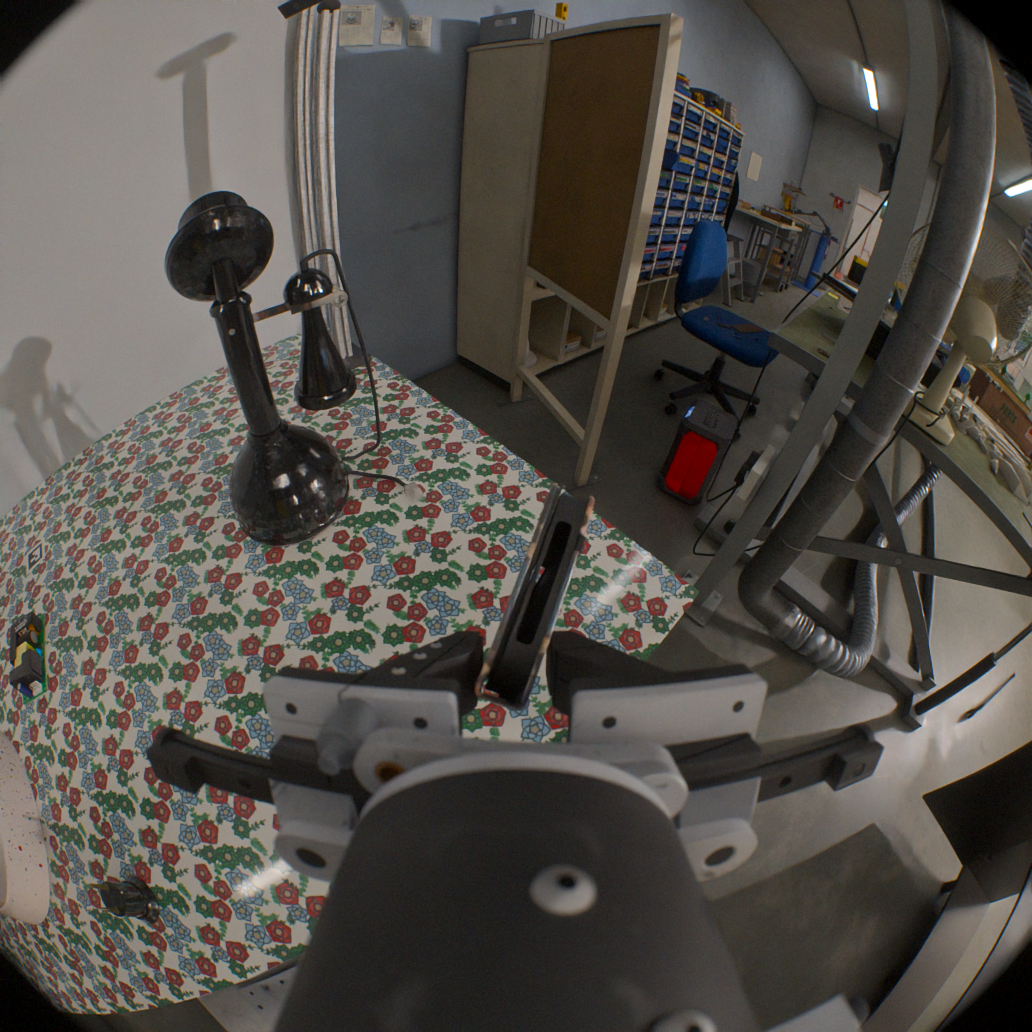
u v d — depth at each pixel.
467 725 0.283
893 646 1.177
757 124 2.541
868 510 1.668
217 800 0.214
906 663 1.078
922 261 0.401
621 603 0.358
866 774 0.066
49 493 0.373
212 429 0.471
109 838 0.157
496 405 1.882
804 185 4.247
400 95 0.984
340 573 0.356
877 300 0.511
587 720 0.079
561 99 0.888
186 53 0.176
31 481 0.365
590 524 0.413
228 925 0.149
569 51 0.741
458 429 0.492
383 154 1.134
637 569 0.383
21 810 0.108
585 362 2.211
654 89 0.611
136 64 0.130
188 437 0.460
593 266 1.110
